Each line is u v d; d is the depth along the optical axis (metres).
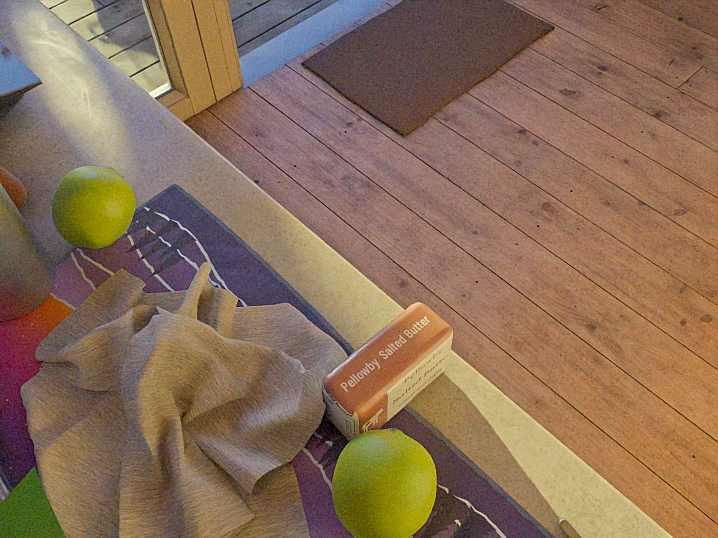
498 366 1.527
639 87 2.045
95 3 2.358
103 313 0.567
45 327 0.563
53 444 0.491
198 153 0.675
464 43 2.176
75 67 0.756
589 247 1.710
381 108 2.007
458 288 1.650
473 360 1.537
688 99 2.010
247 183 0.651
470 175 1.858
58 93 0.732
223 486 0.476
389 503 0.416
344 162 1.898
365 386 0.458
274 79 2.107
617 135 1.932
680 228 1.737
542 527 0.463
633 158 1.881
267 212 0.629
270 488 0.481
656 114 1.977
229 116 2.017
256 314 0.564
